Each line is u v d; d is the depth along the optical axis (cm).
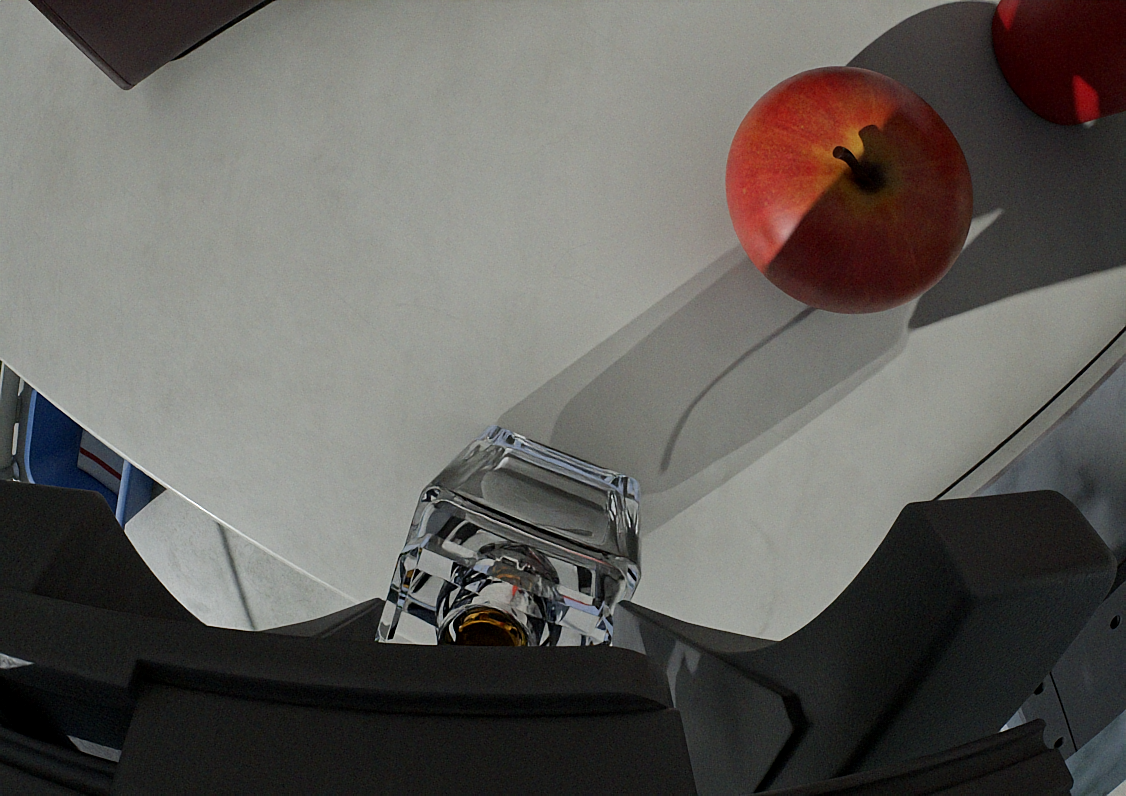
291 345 22.1
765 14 19.1
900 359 20.3
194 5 17.1
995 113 18.7
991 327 19.9
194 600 109.4
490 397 21.7
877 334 20.3
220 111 21.1
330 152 21.0
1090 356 19.5
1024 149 18.8
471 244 21.1
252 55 20.7
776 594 21.9
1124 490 18.6
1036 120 18.5
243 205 21.6
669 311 20.8
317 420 22.4
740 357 20.8
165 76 21.1
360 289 21.6
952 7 18.2
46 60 21.4
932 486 20.8
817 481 21.2
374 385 22.0
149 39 17.5
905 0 18.4
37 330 23.3
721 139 19.9
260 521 23.3
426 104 20.5
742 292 20.5
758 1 19.0
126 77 18.7
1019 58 16.8
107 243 22.3
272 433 22.7
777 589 21.9
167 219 21.9
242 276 21.9
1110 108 14.9
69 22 14.6
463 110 20.4
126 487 92.7
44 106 21.7
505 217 20.8
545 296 21.1
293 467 22.8
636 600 22.3
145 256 22.2
